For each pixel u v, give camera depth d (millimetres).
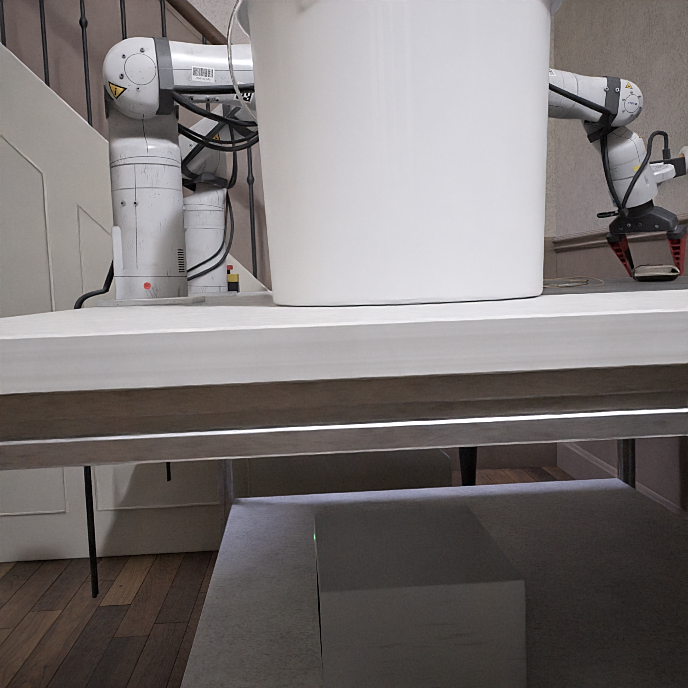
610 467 2869
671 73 2296
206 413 413
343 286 628
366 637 1163
